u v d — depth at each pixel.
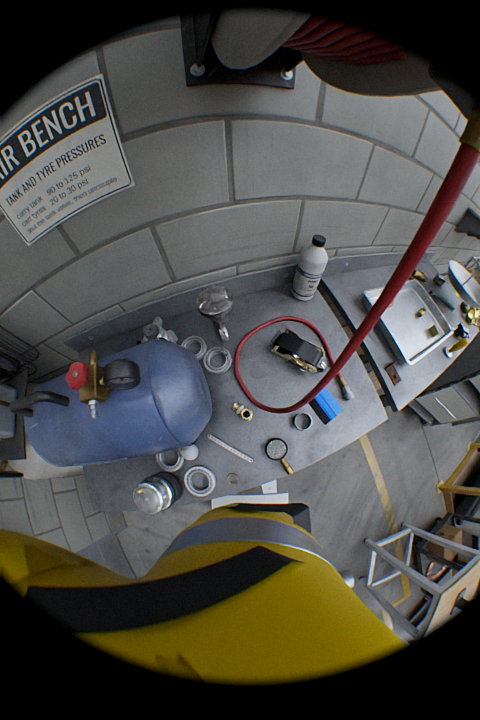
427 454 1.050
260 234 0.465
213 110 0.161
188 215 0.352
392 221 0.513
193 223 0.373
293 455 0.420
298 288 0.587
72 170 0.147
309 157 0.284
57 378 0.273
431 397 0.939
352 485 1.028
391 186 0.368
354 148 0.261
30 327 0.355
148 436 0.250
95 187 0.201
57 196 0.167
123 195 0.247
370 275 0.710
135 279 0.443
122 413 0.236
